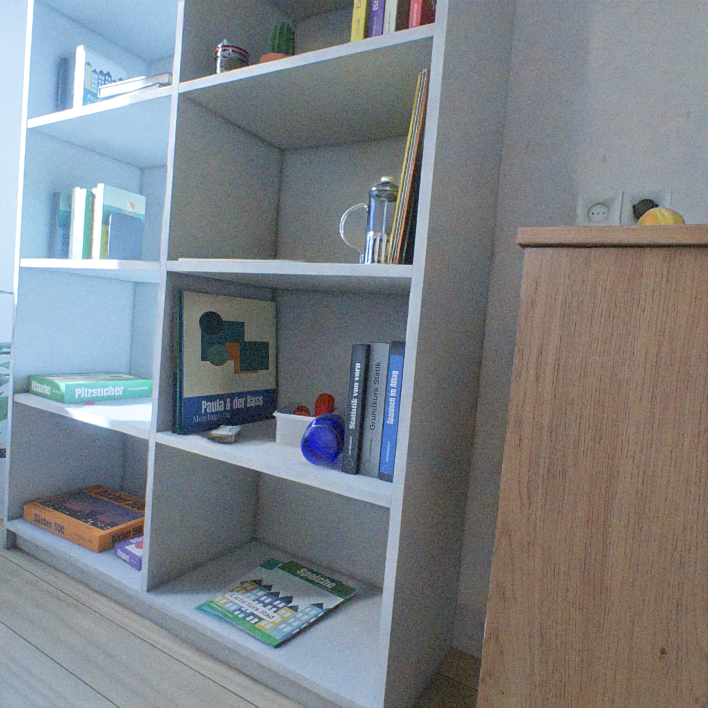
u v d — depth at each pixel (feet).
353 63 2.849
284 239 4.448
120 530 4.299
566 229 1.986
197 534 4.018
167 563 3.779
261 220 4.291
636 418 1.904
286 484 4.455
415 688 3.093
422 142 2.646
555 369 2.047
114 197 4.370
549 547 2.063
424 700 3.161
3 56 5.774
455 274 2.942
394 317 3.919
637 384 1.902
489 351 3.618
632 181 3.160
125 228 4.391
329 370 4.222
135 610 3.802
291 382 4.420
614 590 1.944
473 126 2.952
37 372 4.681
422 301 2.555
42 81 4.454
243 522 4.491
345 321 4.141
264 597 3.654
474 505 3.680
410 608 2.867
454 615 3.689
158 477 3.626
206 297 3.721
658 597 1.871
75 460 5.092
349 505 4.133
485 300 3.537
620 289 1.928
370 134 3.888
